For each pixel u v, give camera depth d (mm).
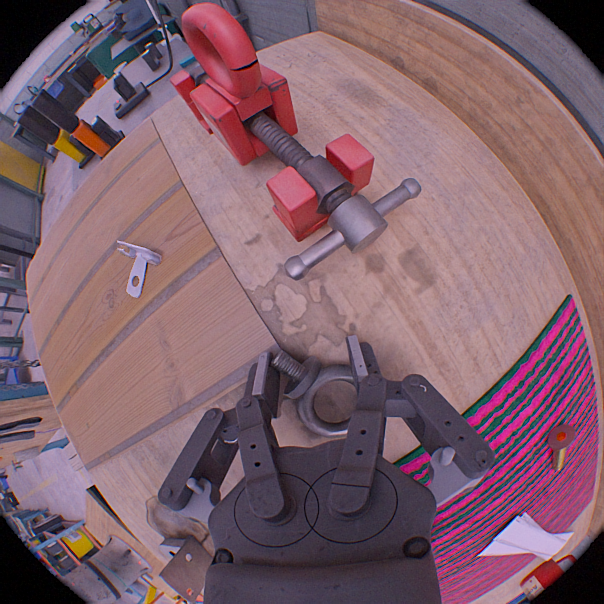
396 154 176
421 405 94
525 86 81
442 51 118
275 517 61
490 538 125
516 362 150
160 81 355
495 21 52
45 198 1468
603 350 121
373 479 73
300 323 171
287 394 142
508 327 155
